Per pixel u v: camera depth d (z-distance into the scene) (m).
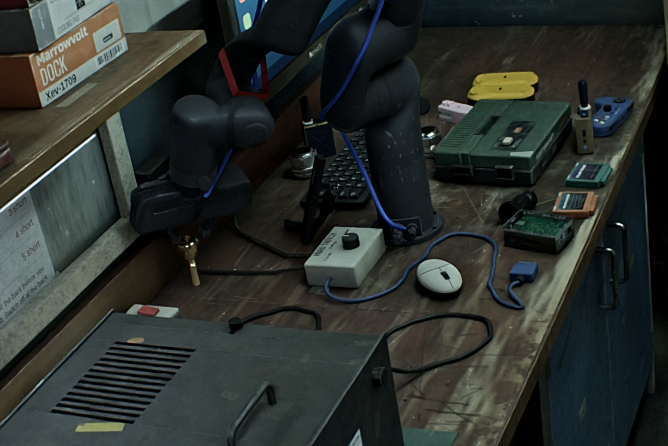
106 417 1.467
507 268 1.994
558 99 2.577
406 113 2.044
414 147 2.067
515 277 1.950
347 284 2.015
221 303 2.047
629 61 2.706
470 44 2.963
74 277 1.890
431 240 2.121
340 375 1.467
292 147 2.553
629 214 2.488
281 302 2.018
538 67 2.758
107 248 1.969
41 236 1.845
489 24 3.065
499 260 2.022
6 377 1.767
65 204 1.903
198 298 2.074
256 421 1.410
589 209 2.101
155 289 2.101
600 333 2.279
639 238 2.600
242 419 1.363
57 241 1.888
